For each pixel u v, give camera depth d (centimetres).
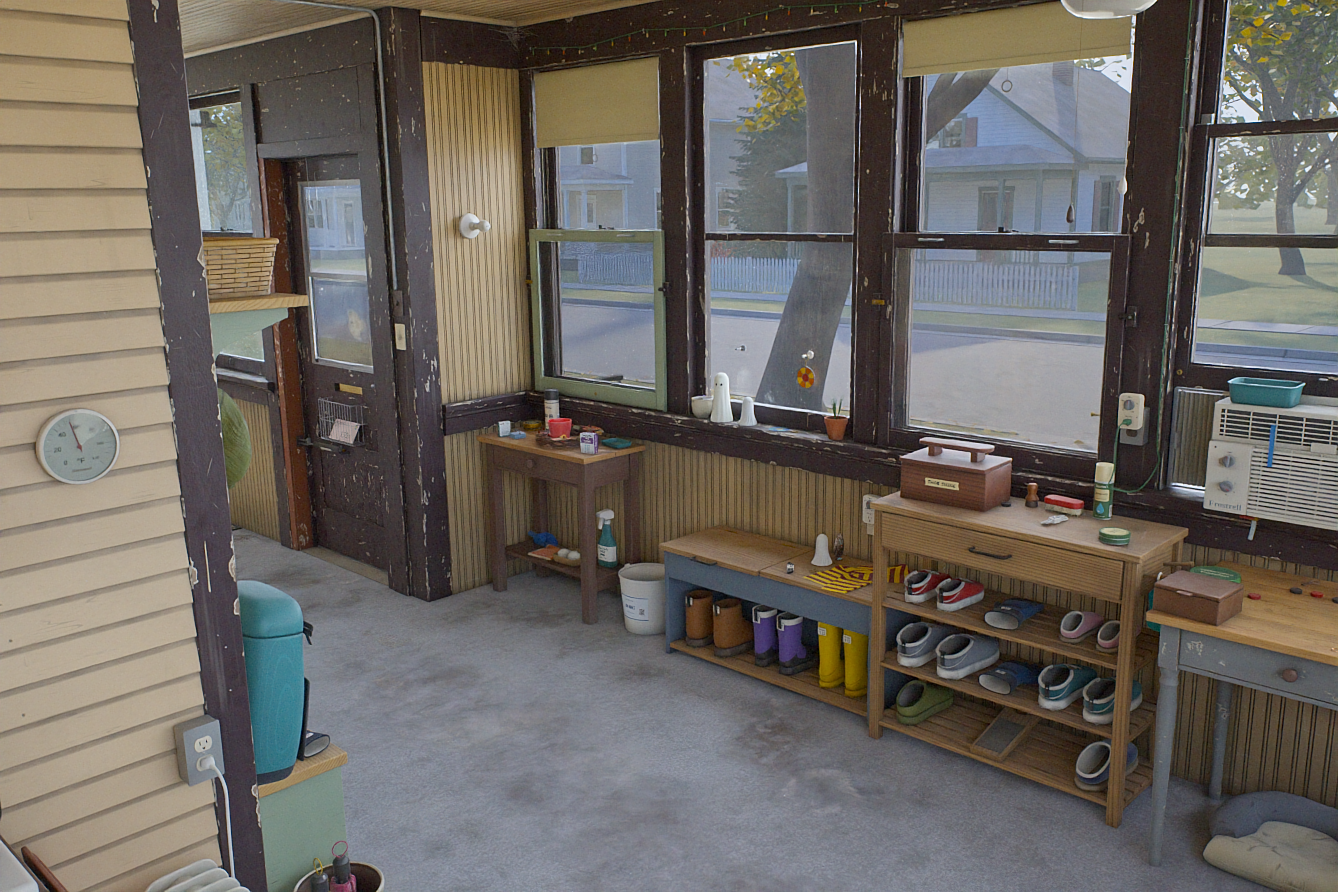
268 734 240.7
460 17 493.0
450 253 508.0
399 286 499.5
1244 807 315.1
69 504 196.4
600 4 474.1
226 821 225.7
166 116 198.9
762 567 420.9
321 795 284.1
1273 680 279.7
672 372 483.9
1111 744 325.8
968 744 367.5
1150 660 332.4
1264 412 311.7
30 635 194.6
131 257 198.2
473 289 520.1
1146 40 327.9
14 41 180.7
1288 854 300.2
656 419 486.9
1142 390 345.2
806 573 413.4
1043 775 346.1
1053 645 336.1
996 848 320.3
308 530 609.1
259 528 638.0
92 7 188.2
